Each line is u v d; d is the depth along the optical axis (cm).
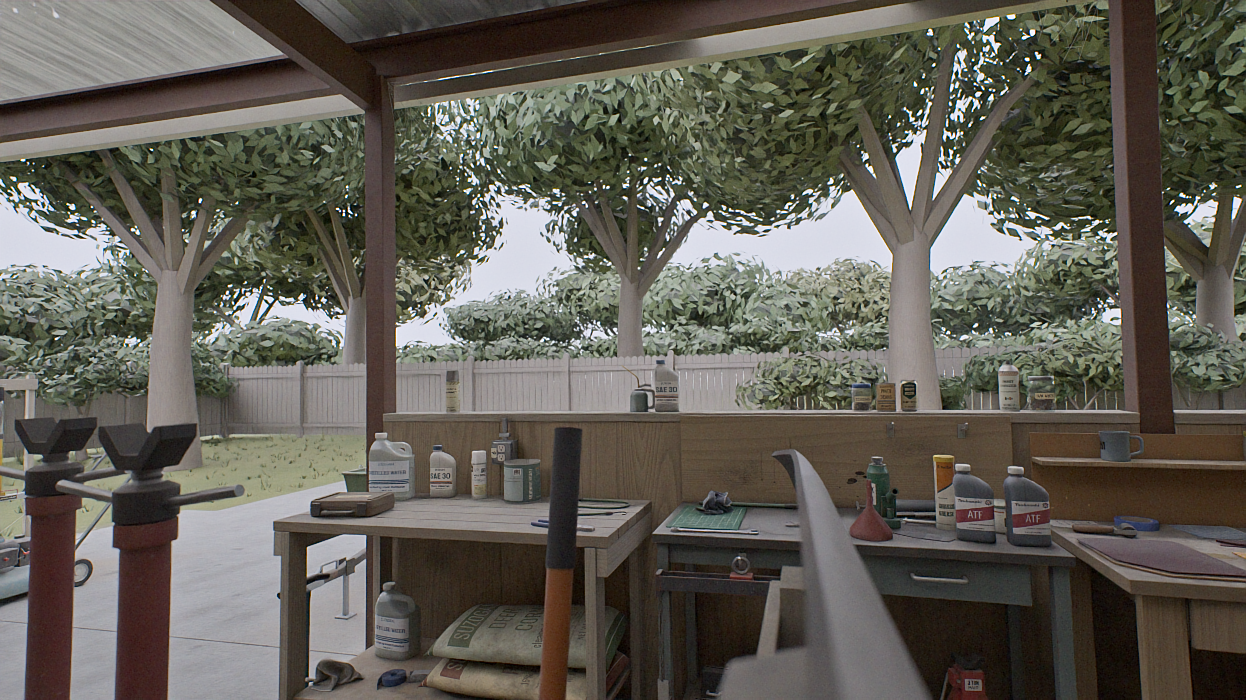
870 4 258.8
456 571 291.8
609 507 248.7
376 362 307.6
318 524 236.5
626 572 270.6
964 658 207.5
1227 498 213.6
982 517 192.9
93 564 503.9
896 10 286.3
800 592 77.1
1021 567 184.5
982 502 193.0
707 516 231.5
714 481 257.7
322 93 329.2
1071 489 225.2
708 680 236.2
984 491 192.9
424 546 296.7
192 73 346.2
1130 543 189.8
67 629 94.2
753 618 256.0
